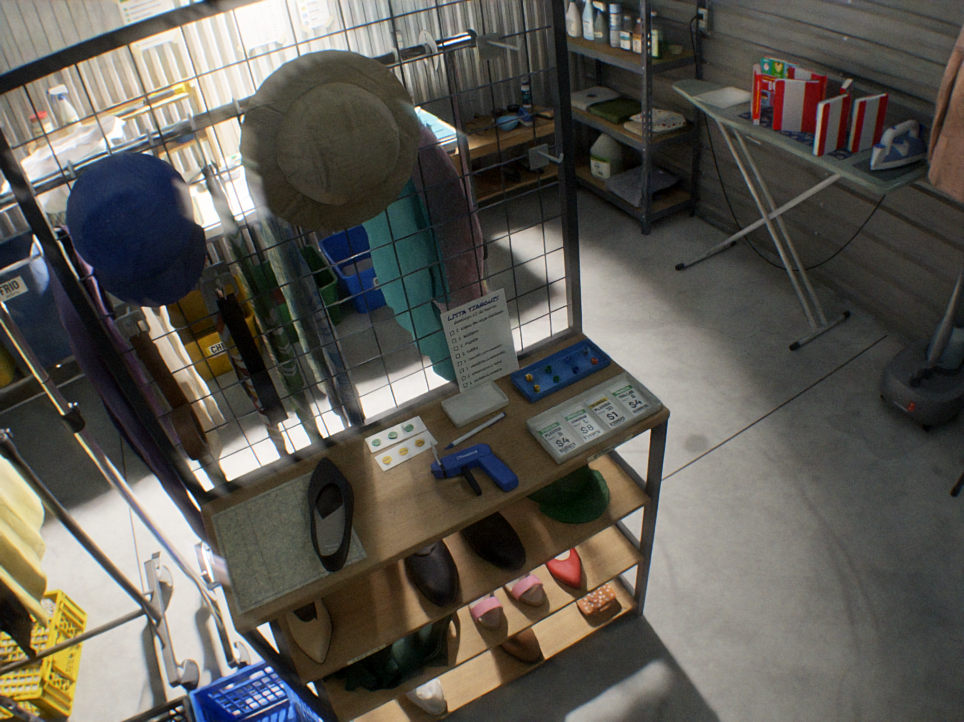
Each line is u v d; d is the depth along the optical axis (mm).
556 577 1610
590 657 1789
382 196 969
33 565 1398
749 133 2359
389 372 2842
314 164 820
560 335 1475
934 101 1991
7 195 1038
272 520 1186
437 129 2926
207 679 1838
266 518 1191
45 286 2618
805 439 2274
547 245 3453
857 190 2506
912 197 2252
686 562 1980
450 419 1337
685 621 1829
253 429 2673
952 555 1811
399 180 974
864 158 2094
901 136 2034
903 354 2274
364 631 1291
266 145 856
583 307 3020
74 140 2407
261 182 883
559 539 1410
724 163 3153
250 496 1240
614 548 1661
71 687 1815
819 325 2728
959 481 1927
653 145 3103
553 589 1594
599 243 3412
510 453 1251
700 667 1712
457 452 1237
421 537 1129
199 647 1927
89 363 1065
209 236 2527
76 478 2560
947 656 1573
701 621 1820
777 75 2391
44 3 2315
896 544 1886
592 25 3194
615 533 1695
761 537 2003
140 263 775
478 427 1300
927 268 2323
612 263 3260
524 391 1348
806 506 2060
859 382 2443
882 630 1683
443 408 1352
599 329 2889
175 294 923
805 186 2740
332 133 805
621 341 2811
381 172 864
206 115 1157
